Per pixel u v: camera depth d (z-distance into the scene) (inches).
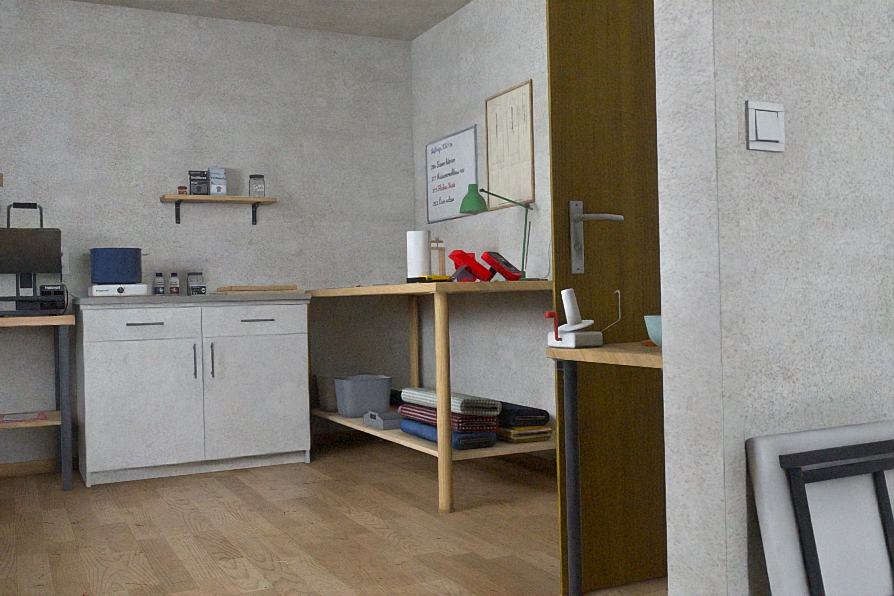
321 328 202.38
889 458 61.31
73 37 179.31
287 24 197.97
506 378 175.94
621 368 98.74
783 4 60.70
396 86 211.51
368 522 130.08
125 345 163.09
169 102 187.69
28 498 152.21
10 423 156.59
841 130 63.18
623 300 98.94
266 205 196.91
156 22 186.67
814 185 61.88
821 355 62.01
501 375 177.70
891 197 65.53
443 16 195.02
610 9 98.61
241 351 172.77
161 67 187.03
